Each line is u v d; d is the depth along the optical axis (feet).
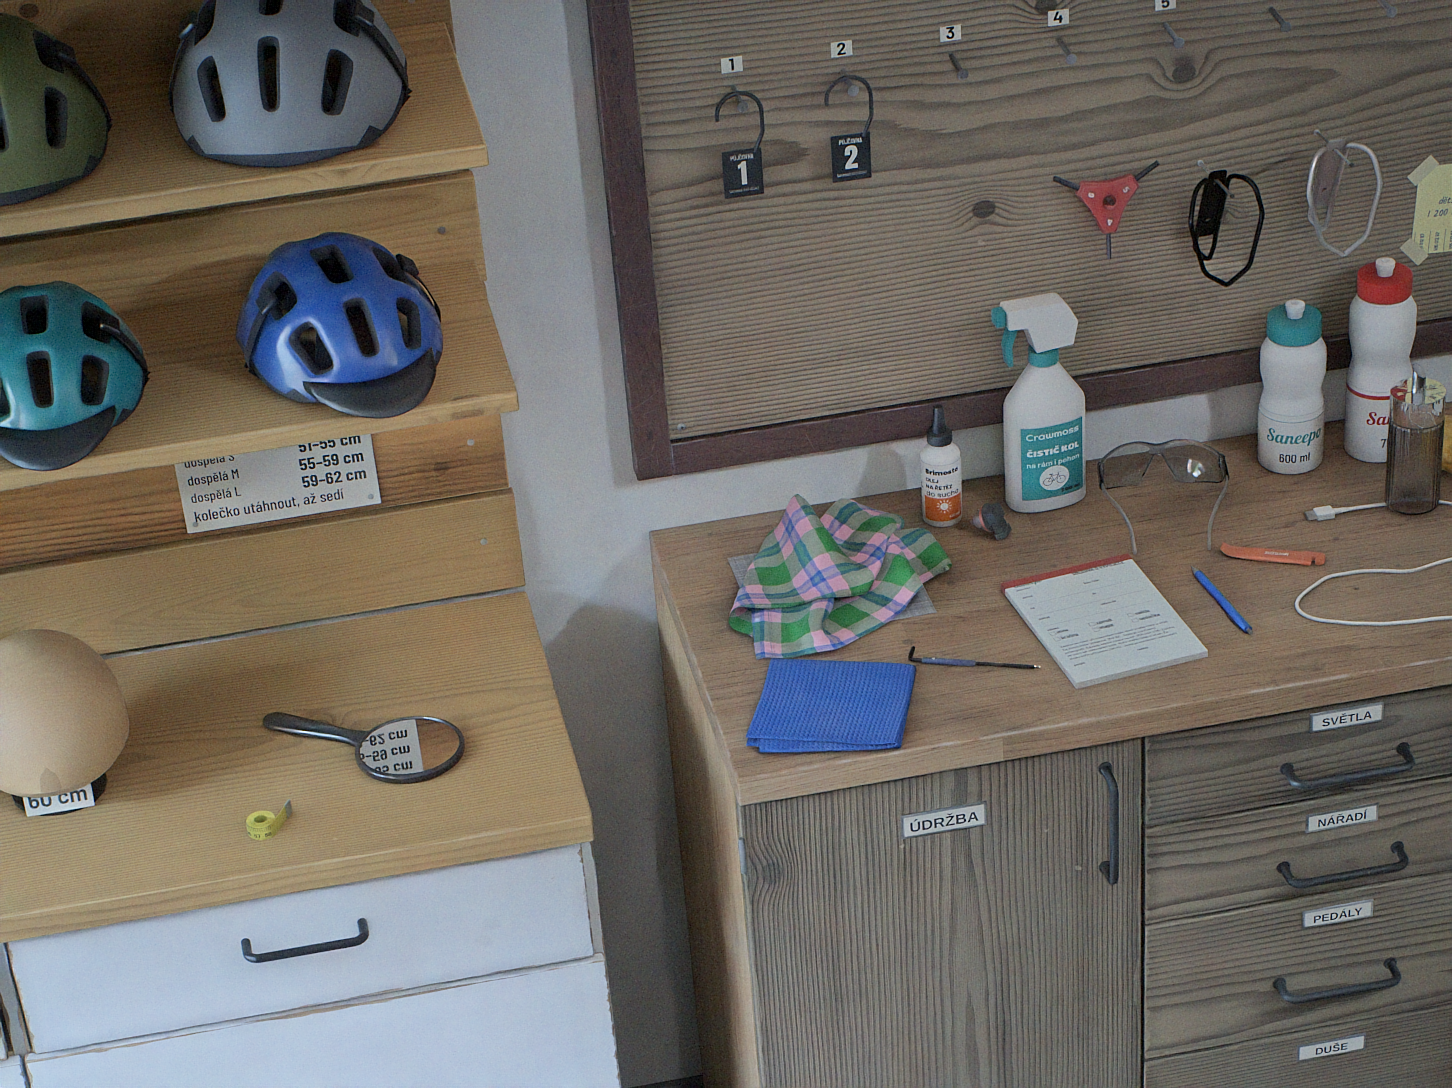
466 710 12.229
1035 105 12.076
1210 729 11.935
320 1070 12.189
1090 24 11.936
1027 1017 12.546
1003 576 12.462
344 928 11.839
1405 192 12.588
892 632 12.219
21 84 10.488
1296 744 12.052
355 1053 12.176
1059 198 12.312
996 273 12.439
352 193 11.765
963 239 12.330
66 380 11.041
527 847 11.715
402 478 12.456
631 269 12.101
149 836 11.746
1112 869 12.056
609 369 12.431
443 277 11.885
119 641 12.605
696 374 12.431
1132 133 12.218
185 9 11.263
